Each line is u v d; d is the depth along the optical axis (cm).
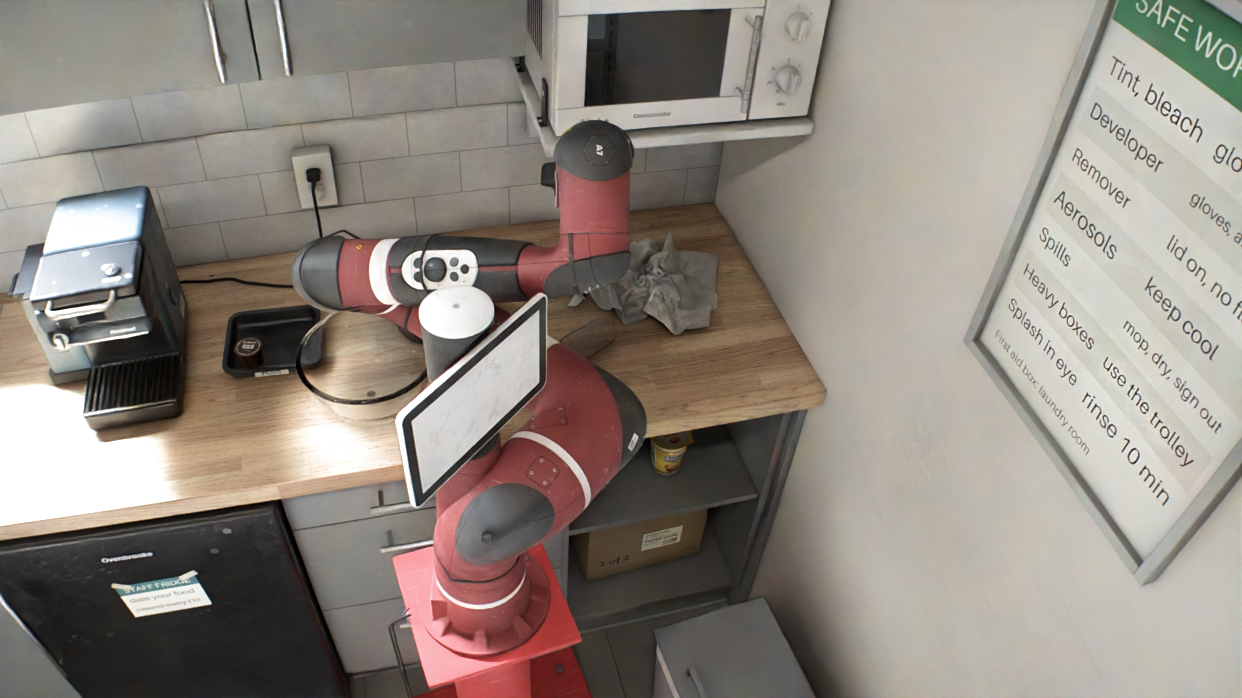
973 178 113.6
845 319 153.9
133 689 170.3
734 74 141.1
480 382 103.0
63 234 136.4
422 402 93.9
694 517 211.3
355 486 145.8
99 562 141.3
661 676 176.2
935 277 125.6
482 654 130.4
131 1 111.7
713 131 147.5
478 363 100.7
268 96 159.0
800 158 161.4
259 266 179.4
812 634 185.9
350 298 117.9
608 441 117.0
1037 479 109.1
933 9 115.6
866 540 157.0
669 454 190.1
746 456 198.4
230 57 121.5
